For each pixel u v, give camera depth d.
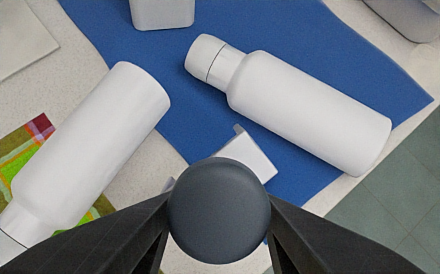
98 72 0.462
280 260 0.119
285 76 0.393
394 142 0.463
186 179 0.113
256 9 0.522
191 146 0.431
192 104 0.454
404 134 0.469
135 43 0.480
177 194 0.113
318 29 0.517
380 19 0.540
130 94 0.371
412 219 1.351
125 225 0.101
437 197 1.394
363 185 1.385
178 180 0.116
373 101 0.480
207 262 0.116
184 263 0.385
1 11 0.477
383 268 0.078
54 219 0.334
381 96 0.484
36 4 0.494
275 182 0.425
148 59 0.473
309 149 0.407
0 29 0.467
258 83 0.391
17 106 0.434
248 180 0.113
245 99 0.399
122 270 0.088
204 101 0.458
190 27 0.499
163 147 0.432
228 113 0.454
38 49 0.460
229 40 0.497
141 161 0.423
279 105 0.390
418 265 1.287
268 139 0.446
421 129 1.503
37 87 0.446
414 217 1.355
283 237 0.113
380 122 0.385
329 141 0.387
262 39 0.502
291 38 0.508
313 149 0.403
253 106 0.400
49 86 0.448
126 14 0.497
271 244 0.129
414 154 1.456
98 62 0.468
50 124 0.429
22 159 0.410
